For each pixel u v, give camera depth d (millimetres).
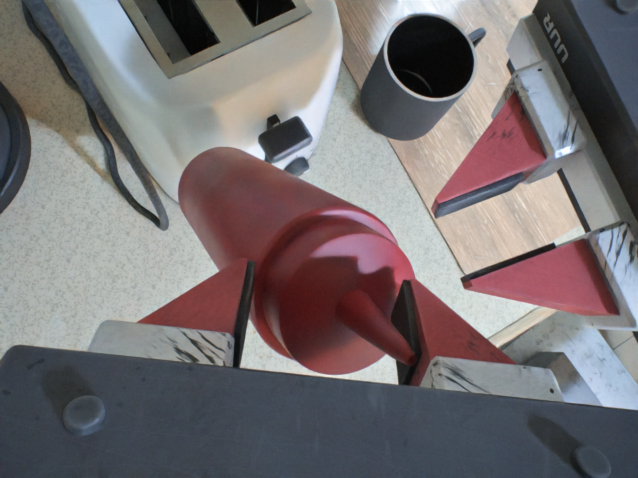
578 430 95
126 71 309
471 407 96
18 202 465
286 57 328
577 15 144
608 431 96
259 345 473
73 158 481
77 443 80
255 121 345
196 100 312
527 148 155
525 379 117
